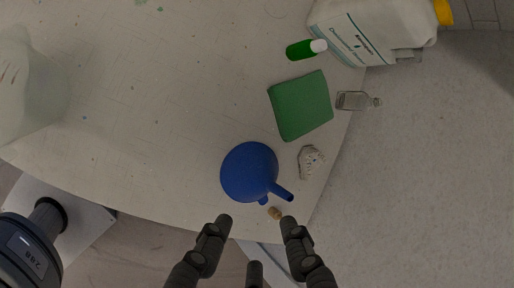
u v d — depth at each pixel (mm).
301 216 472
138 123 288
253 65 352
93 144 260
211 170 355
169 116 308
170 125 311
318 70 392
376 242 345
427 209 285
